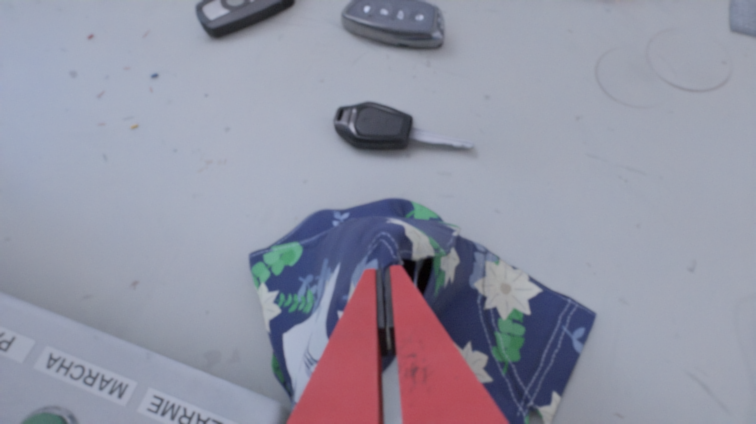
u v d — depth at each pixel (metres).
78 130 0.383
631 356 0.305
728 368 0.301
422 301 0.152
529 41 0.413
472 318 0.309
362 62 0.407
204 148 0.374
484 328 0.309
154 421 0.236
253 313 0.321
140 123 0.385
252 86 0.398
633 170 0.360
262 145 0.375
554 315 0.314
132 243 0.343
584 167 0.361
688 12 0.423
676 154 0.365
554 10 0.427
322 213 0.335
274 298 0.308
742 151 0.365
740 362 0.302
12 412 0.239
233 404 0.239
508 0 0.433
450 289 0.286
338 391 0.120
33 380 0.245
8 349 0.251
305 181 0.361
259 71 0.405
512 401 0.289
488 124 0.379
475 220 0.345
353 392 0.120
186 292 0.327
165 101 0.394
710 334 0.310
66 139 0.380
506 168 0.362
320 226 0.329
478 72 0.400
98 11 0.436
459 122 0.380
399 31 0.401
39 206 0.356
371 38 0.413
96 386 0.243
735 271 0.326
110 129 0.383
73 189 0.362
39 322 0.257
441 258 0.267
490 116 0.382
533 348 0.306
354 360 0.130
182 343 0.313
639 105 0.384
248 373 0.305
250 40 0.419
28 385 0.244
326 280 0.264
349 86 0.396
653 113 0.380
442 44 0.407
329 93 0.394
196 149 0.374
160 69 0.407
